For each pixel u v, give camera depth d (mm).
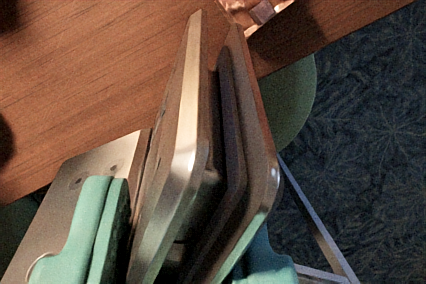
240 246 64
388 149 1431
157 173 75
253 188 62
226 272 69
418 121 1394
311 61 623
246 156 71
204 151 56
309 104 651
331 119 1363
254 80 86
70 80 356
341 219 1542
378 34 1256
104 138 382
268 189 57
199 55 86
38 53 344
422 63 1307
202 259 79
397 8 354
